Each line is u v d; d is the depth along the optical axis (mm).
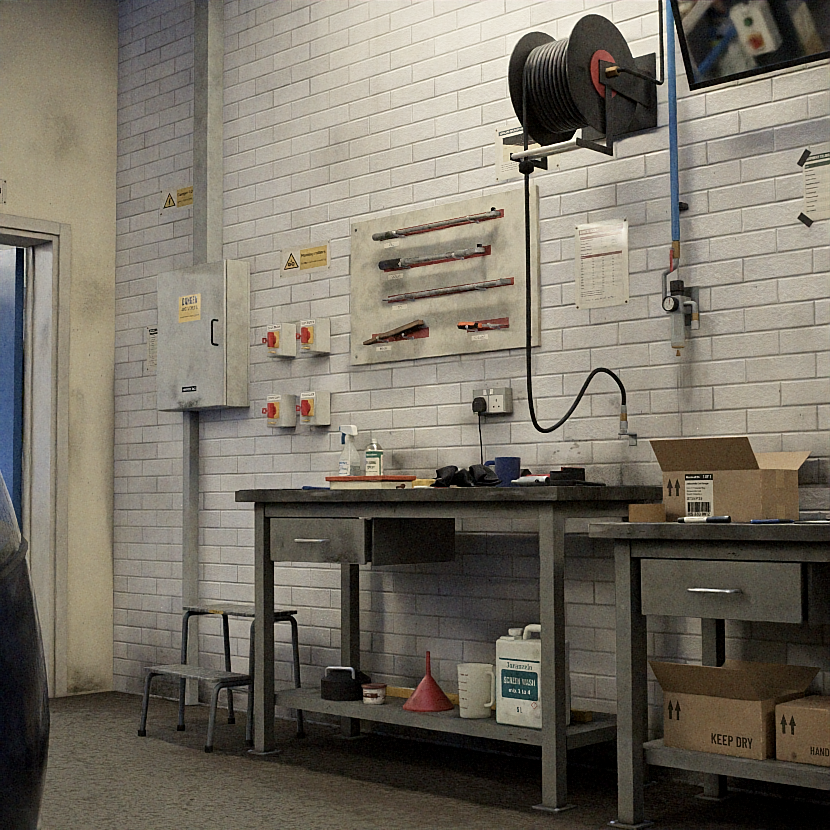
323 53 5329
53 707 5639
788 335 3883
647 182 4243
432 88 4908
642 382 4225
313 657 5217
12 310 6152
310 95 5372
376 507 4266
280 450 5403
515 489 3815
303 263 5353
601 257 4352
